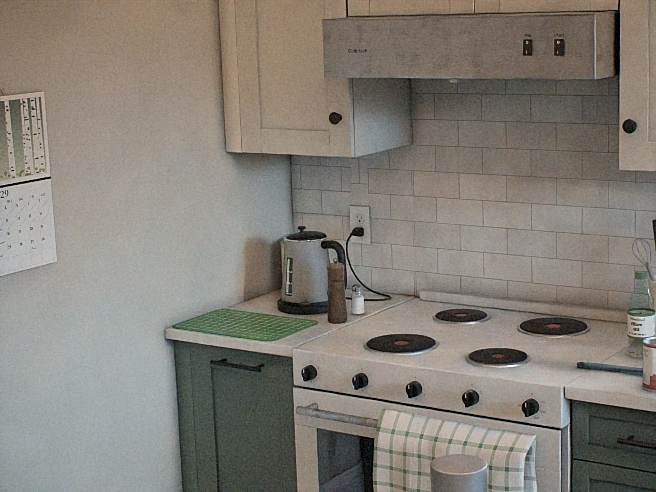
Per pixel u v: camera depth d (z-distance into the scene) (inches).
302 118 146.42
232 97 151.01
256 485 145.00
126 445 142.56
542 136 144.37
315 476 137.23
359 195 158.99
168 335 146.01
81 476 137.13
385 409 128.66
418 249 155.72
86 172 134.39
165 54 143.04
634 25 123.29
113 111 137.00
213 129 150.83
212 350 144.67
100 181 136.18
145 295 143.29
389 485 128.22
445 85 149.88
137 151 140.50
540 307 146.68
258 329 143.80
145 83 140.74
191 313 150.04
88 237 135.34
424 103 151.80
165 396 147.35
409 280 157.18
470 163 149.87
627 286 141.95
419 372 128.09
